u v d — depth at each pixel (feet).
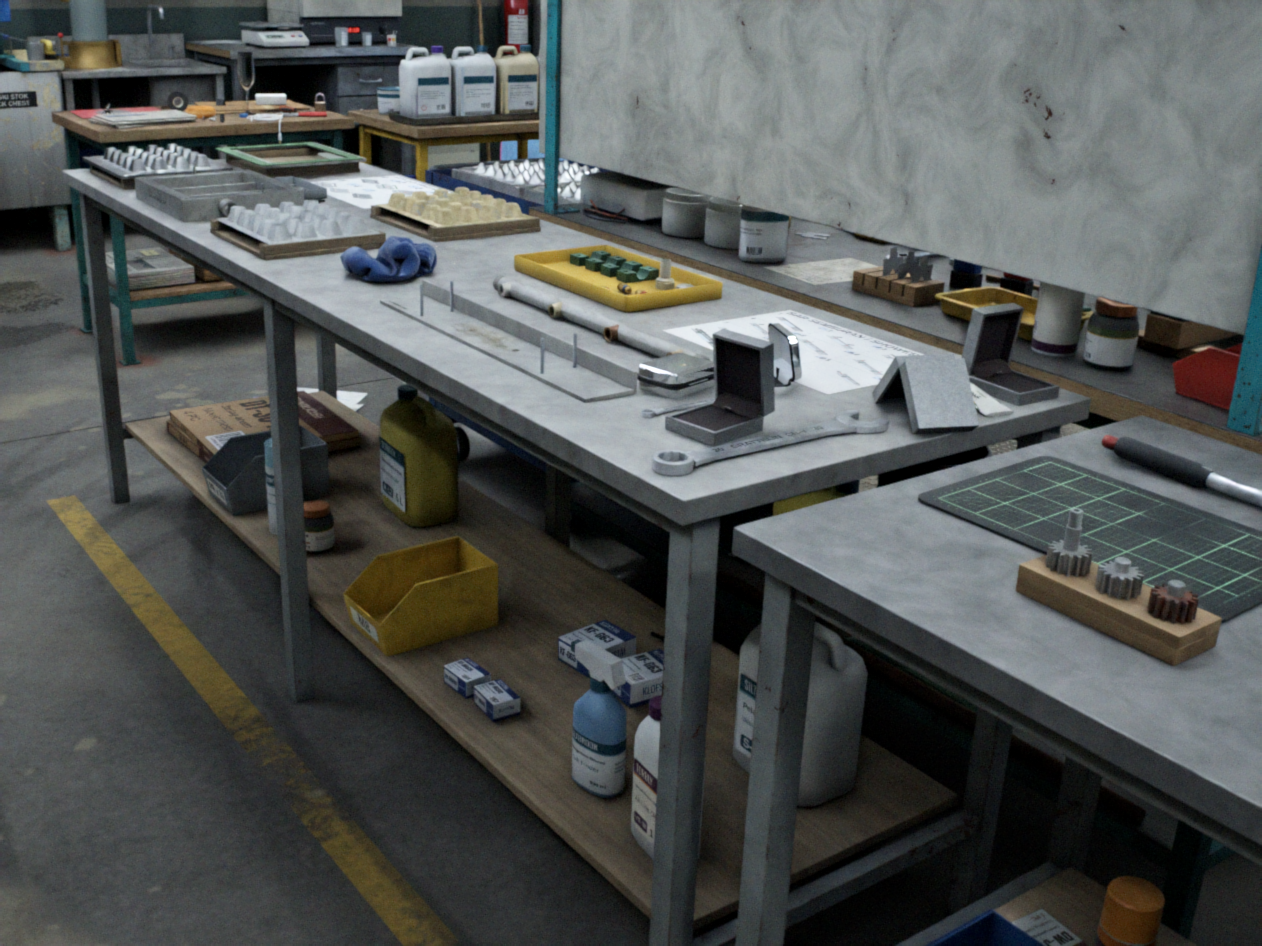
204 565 10.570
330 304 7.042
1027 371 6.475
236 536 11.099
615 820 6.497
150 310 17.566
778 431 5.435
